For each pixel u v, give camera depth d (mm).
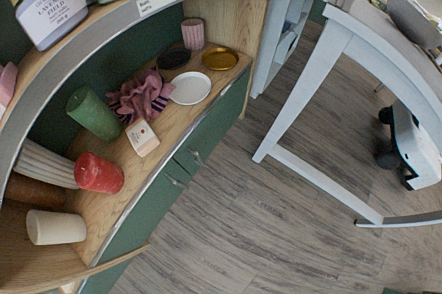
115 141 342
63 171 224
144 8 108
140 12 108
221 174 738
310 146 812
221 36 468
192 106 389
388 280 393
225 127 669
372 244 555
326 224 636
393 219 374
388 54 112
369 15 159
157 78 382
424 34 135
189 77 426
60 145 294
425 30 122
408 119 514
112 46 312
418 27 140
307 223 643
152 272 516
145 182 305
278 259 572
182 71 442
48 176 182
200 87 410
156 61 442
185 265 550
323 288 476
